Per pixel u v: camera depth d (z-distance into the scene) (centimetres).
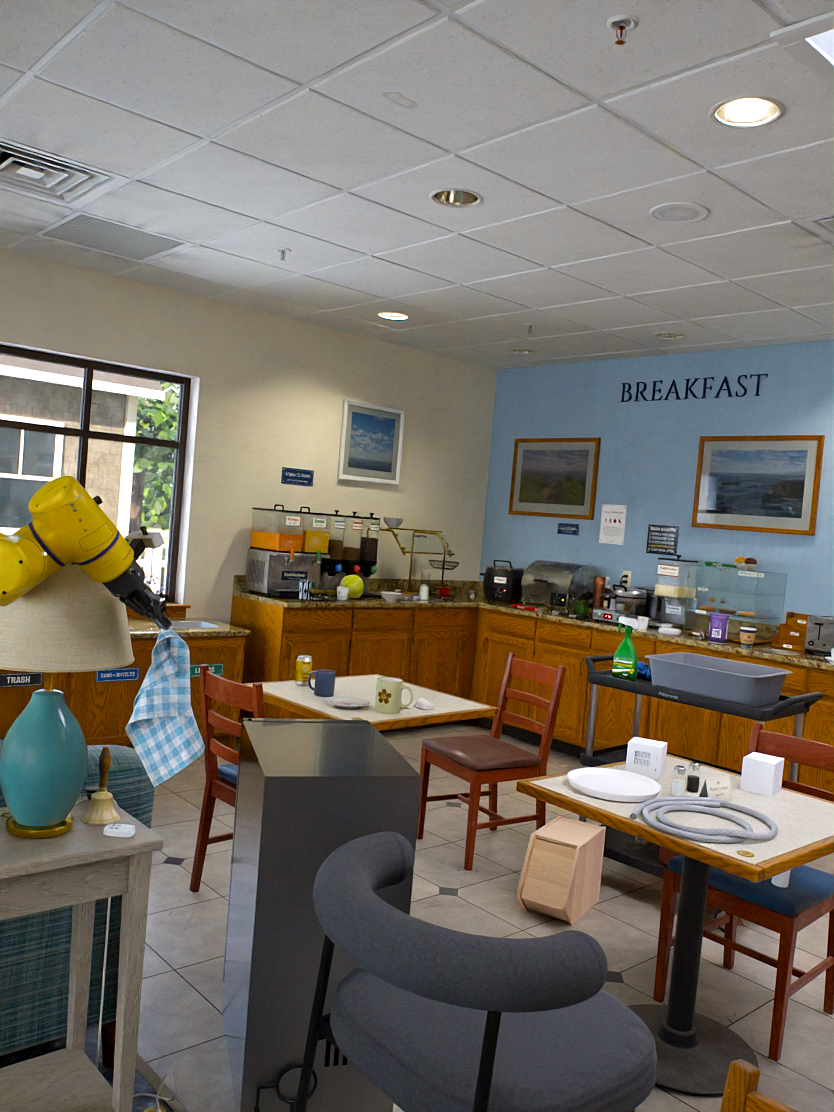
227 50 252.3
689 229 365.9
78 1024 208.1
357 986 180.7
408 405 680.9
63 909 213.3
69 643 172.4
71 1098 191.7
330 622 572.2
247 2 226.1
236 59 256.2
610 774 274.9
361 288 508.7
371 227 398.4
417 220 383.9
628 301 487.5
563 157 305.6
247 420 591.9
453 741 413.8
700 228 363.6
